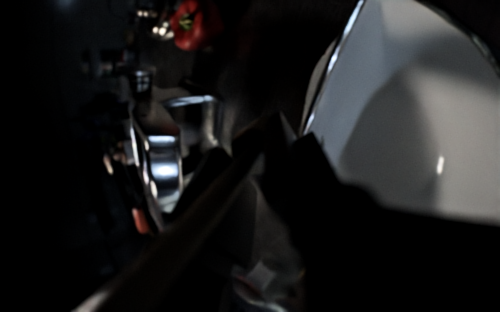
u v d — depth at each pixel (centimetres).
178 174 16.0
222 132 27.6
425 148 7.9
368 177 11.4
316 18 14.8
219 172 5.6
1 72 67.9
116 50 63.9
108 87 239.0
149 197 19.5
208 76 27.8
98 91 226.2
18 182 80.4
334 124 11.0
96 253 115.2
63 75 161.3
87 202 161.9
